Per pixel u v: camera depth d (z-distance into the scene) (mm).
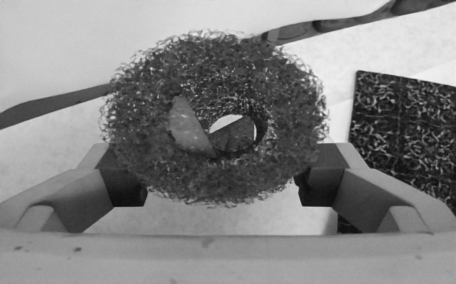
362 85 223
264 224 203
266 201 207
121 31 170
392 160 208
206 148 76
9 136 223
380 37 239
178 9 166
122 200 89
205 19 187
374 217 77
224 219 204
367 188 75
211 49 66
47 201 69
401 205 68
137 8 153
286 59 63
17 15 137
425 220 61
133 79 65
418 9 671
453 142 210
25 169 216
